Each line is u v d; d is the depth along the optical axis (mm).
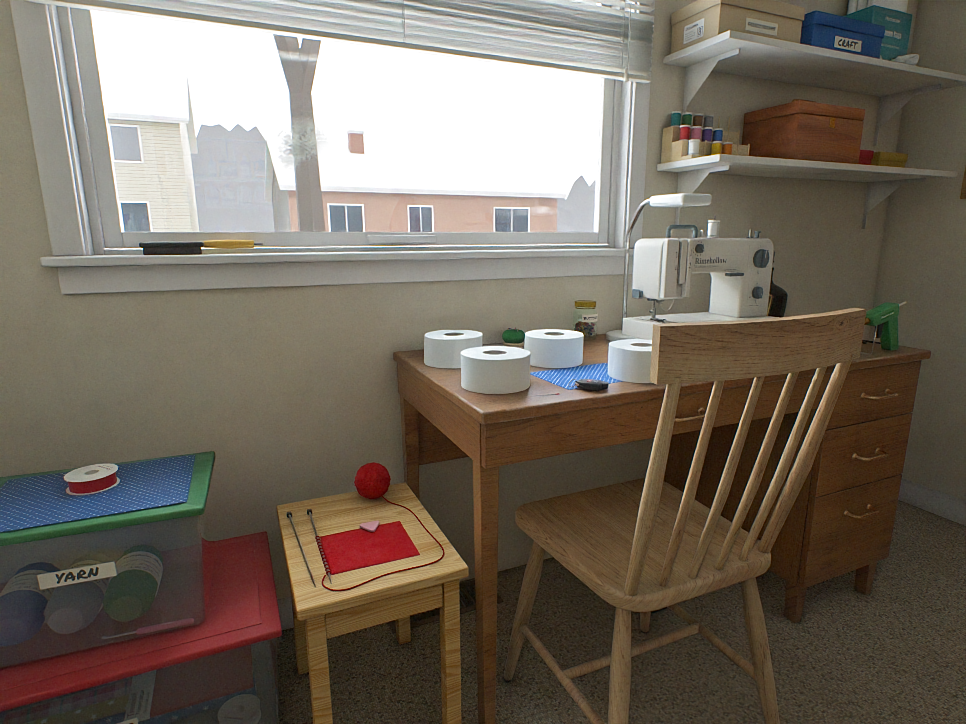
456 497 1691
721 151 1721
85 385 1247
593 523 1194
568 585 1735
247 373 1380
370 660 1431
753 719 1254
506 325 1645
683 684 1352
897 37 1884
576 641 1496
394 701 1304
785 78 1844
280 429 1439
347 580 1032
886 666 1407
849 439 1461
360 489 1322
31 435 1224
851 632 1528
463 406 1065
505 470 1743
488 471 1058
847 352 913
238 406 1386
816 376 899
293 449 1462
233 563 1282
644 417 1160
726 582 1021
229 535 1439
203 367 1337
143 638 1043
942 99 2033
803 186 2023
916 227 2148
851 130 1769
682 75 1721
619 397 1103
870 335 2340
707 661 1425
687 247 1371
